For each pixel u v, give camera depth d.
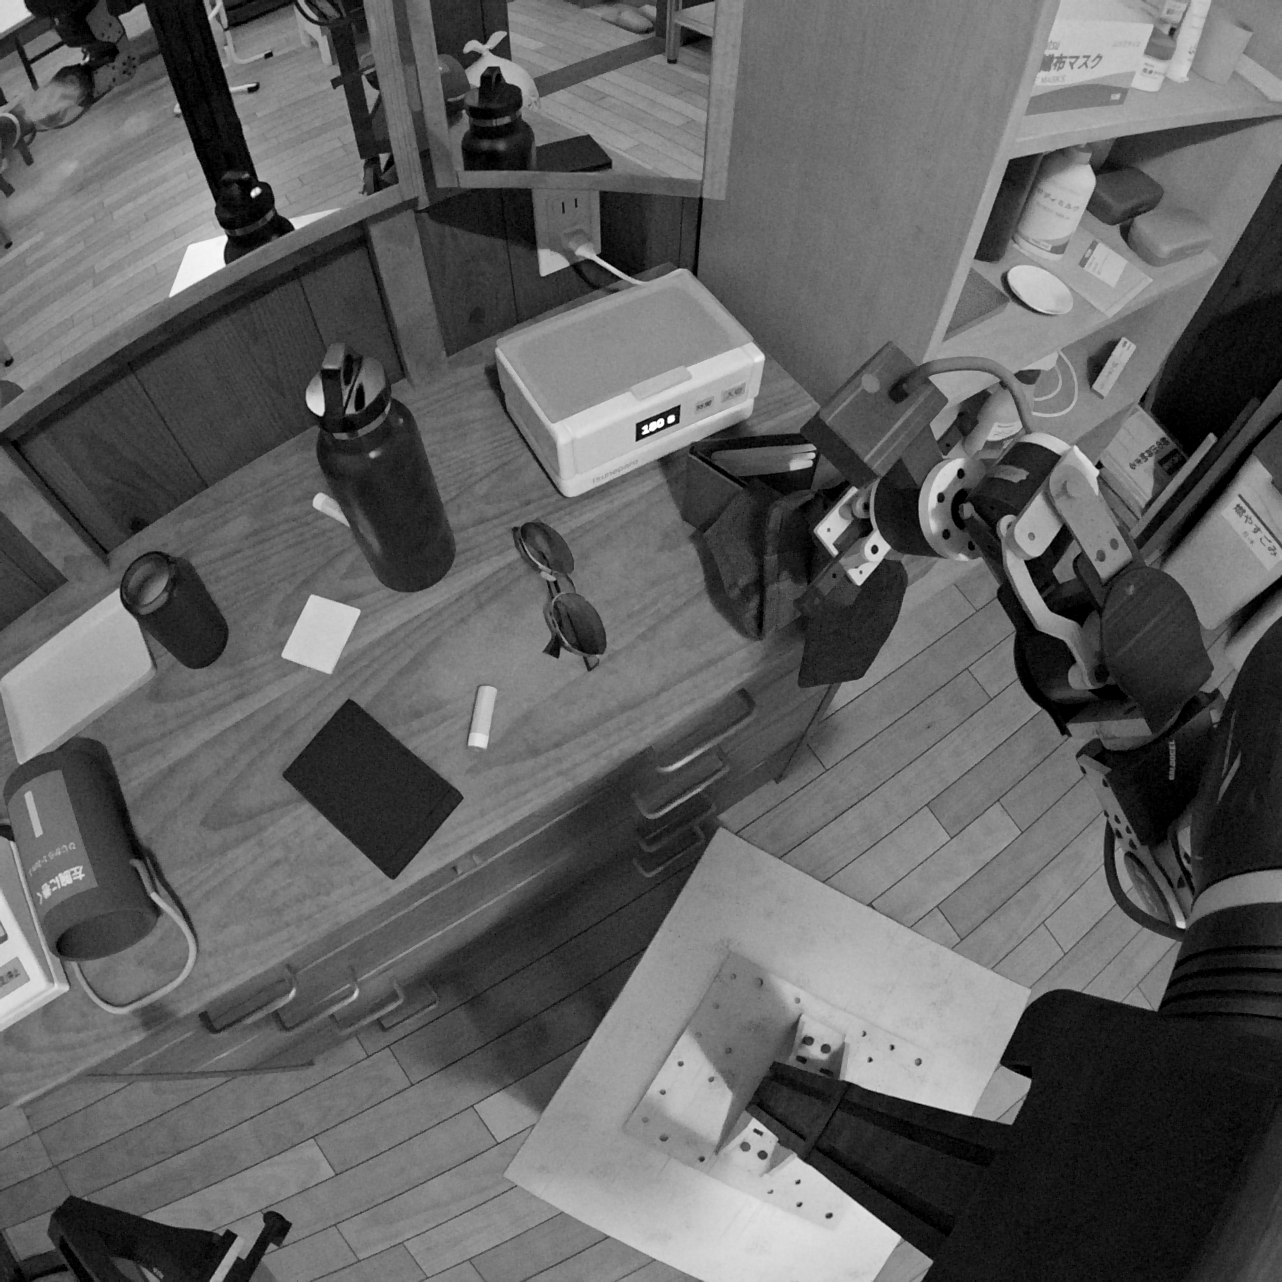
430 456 0.733
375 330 0.718
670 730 0.644
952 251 0.559
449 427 0.747
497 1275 1.034
